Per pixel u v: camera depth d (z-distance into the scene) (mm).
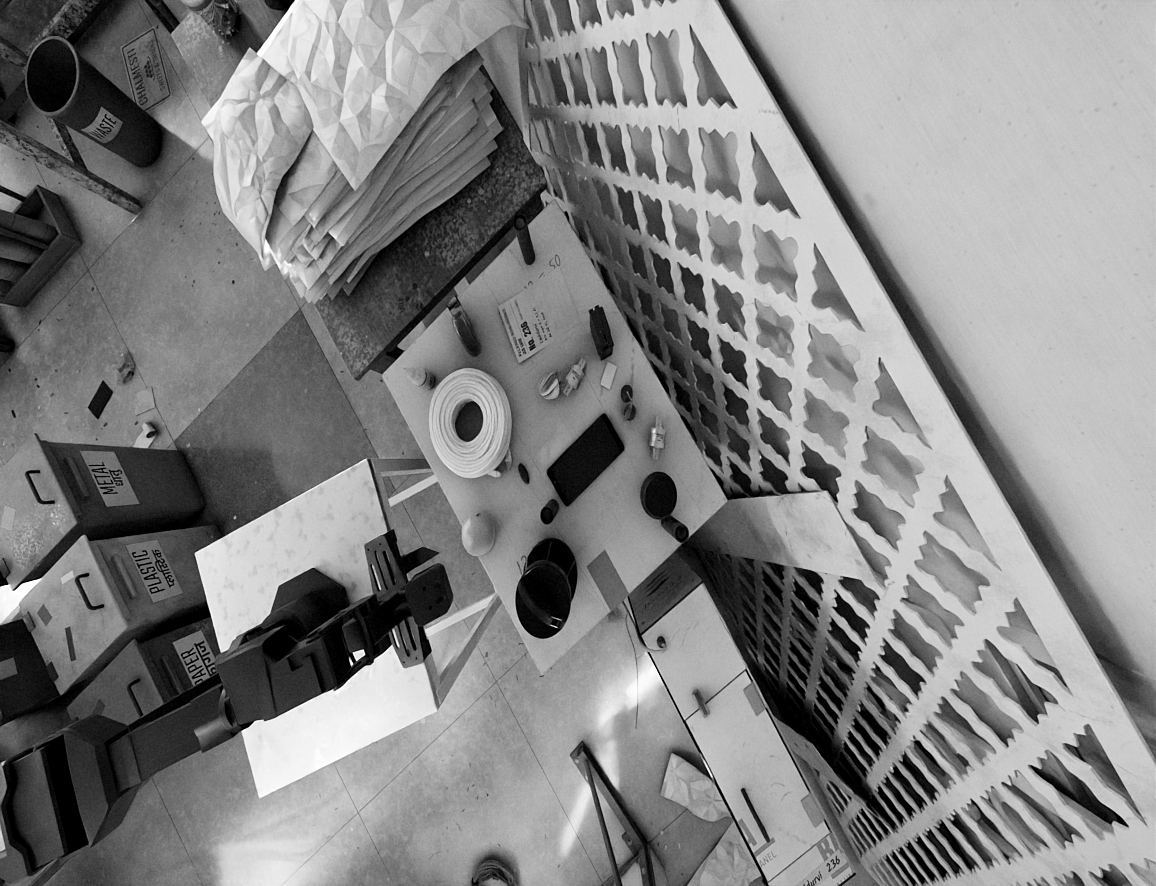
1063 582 422
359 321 809
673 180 713
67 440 1734
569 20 760
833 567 708
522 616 572
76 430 1728
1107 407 313
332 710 814
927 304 403
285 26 657
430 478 1460
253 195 653
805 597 1309
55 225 1671
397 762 1595
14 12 1779
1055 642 417
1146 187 242
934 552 582
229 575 836
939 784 743
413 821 1587
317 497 822
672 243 707
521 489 757
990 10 263
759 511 842
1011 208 305
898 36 315
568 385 735
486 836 1562
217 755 1659
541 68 1003
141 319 1711
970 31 277
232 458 1668
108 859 1695
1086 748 550
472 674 1573
